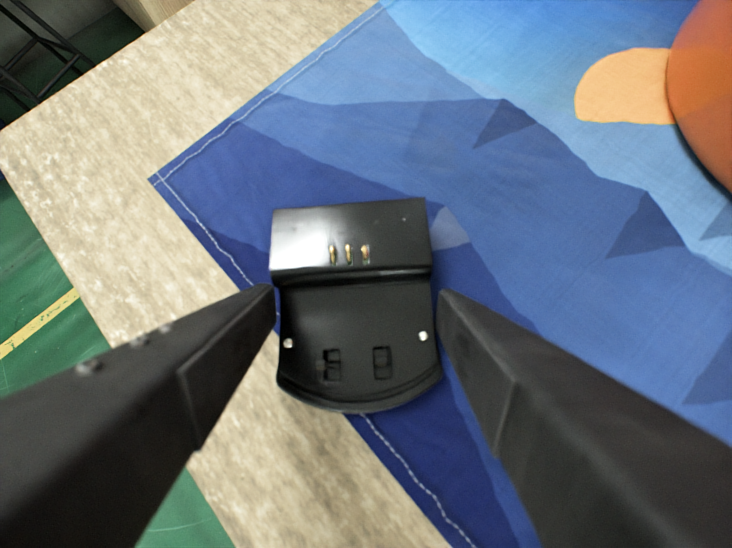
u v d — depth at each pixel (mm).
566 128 141
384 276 104
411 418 110
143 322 130
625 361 110
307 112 156
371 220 107
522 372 56
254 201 143
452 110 149
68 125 168
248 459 112
